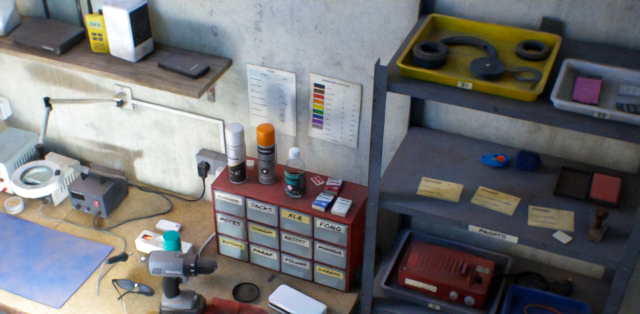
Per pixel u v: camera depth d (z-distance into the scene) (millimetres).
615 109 1561
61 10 2405
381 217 2366
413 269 2109
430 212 1831
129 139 2627
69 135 2744
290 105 2252
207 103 2384
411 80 1668
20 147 2668
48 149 2840
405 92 1659
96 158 2757
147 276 2373
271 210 2222
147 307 2276
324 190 2218
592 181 1883
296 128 2297
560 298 2068
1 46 2327
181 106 2437
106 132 2654
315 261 2276
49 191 2243
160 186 2704
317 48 2101
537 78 1648
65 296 2312
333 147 2282
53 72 2586
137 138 2608
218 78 2191
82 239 2503
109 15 2175
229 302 2281
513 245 2222
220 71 2192
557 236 1754
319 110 2219
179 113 2443
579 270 2178
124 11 2135
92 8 2348
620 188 1867
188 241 2489
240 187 2257
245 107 2330
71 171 2646
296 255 2294
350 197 2211
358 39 2032
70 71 2550
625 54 1731
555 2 1764
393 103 2105
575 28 1780
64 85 2601
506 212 1824
